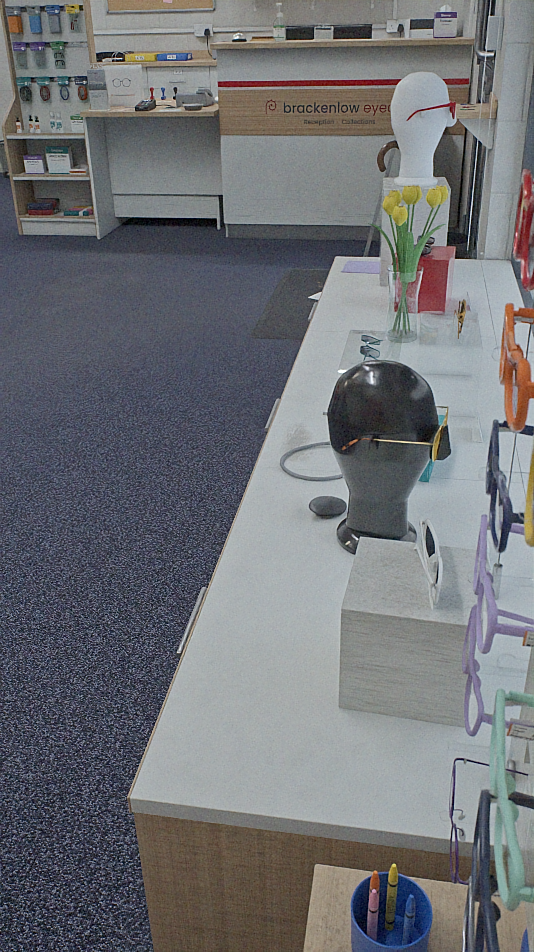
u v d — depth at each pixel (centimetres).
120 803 149.6
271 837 94.9
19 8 496.4
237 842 96.4
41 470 259.8
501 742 40.5
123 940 127.5
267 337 359.8
